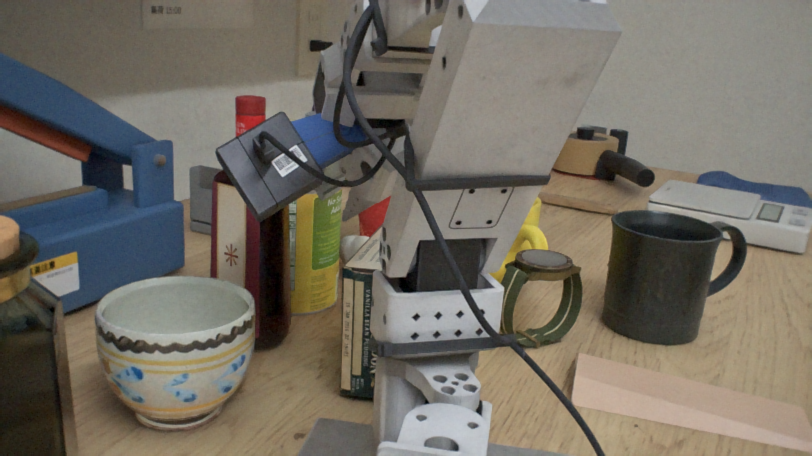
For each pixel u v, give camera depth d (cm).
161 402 41.8
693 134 127.1
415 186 27.8
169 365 40.8
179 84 86.9
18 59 68.6
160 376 40.9
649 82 128.4
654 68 127.5
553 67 25.2
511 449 41.6
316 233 59.5
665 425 48.6
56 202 58.2
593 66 25.6
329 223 60.2
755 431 47.8
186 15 85.6
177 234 66.1
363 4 35.1
